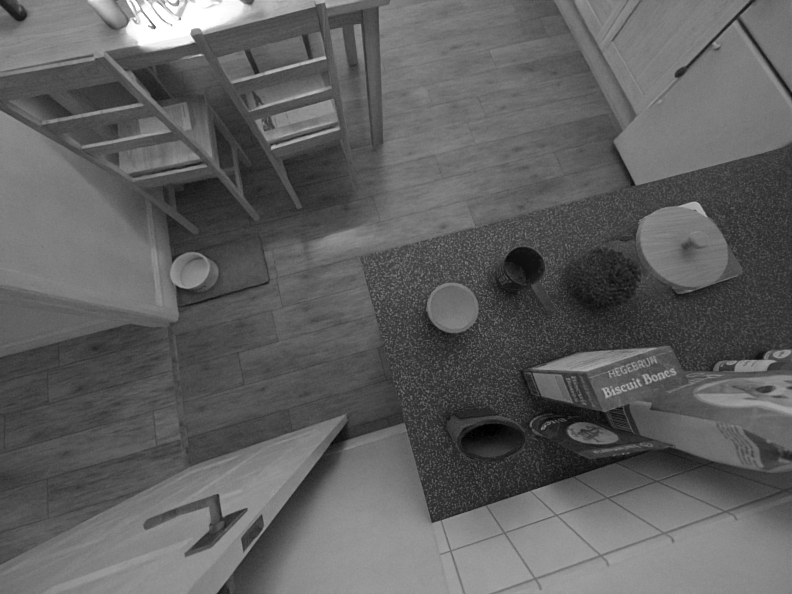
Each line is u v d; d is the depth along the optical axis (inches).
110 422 55.92
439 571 16.78
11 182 37.02
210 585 13.66
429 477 21.92
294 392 57.47
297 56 75.46
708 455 15.70
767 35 41.63
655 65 59.47
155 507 30.06
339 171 68.27
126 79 32.32
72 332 56.40
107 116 36.39
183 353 58.87
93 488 53.45
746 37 43.78
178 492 34.71
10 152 37.84
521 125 71.57
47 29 38.87
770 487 15.64
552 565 14.68
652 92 61.08
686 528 14.59
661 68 58.60
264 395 57.29
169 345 59.18
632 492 18.39
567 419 20.71
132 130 49.40
